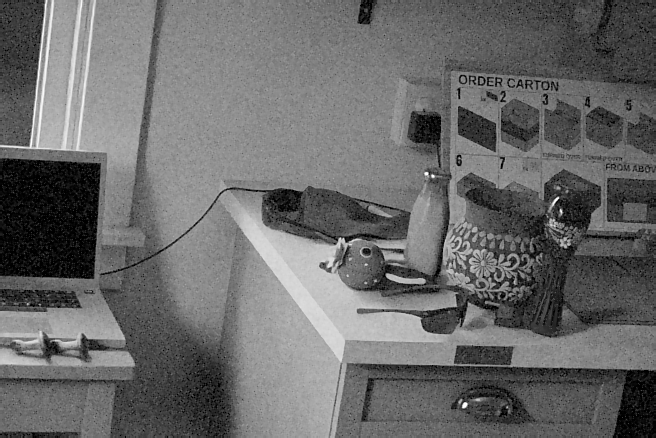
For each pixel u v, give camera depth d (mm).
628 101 3428
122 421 3498
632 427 3489
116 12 3218
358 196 3417
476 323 2901
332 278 2992
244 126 3374
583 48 3519
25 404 2965
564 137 3381
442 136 3307
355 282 2938
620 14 3331
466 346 2817
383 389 2853
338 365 2837
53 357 2952
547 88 3377
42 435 3352
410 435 2884
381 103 3437
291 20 3333
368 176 3478
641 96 3437
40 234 3175
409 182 3506
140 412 3502
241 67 3335
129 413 3497
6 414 2961
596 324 2977
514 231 2908
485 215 2910
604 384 2956
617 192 3408
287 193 3264
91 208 3199
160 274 3422
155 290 3430
